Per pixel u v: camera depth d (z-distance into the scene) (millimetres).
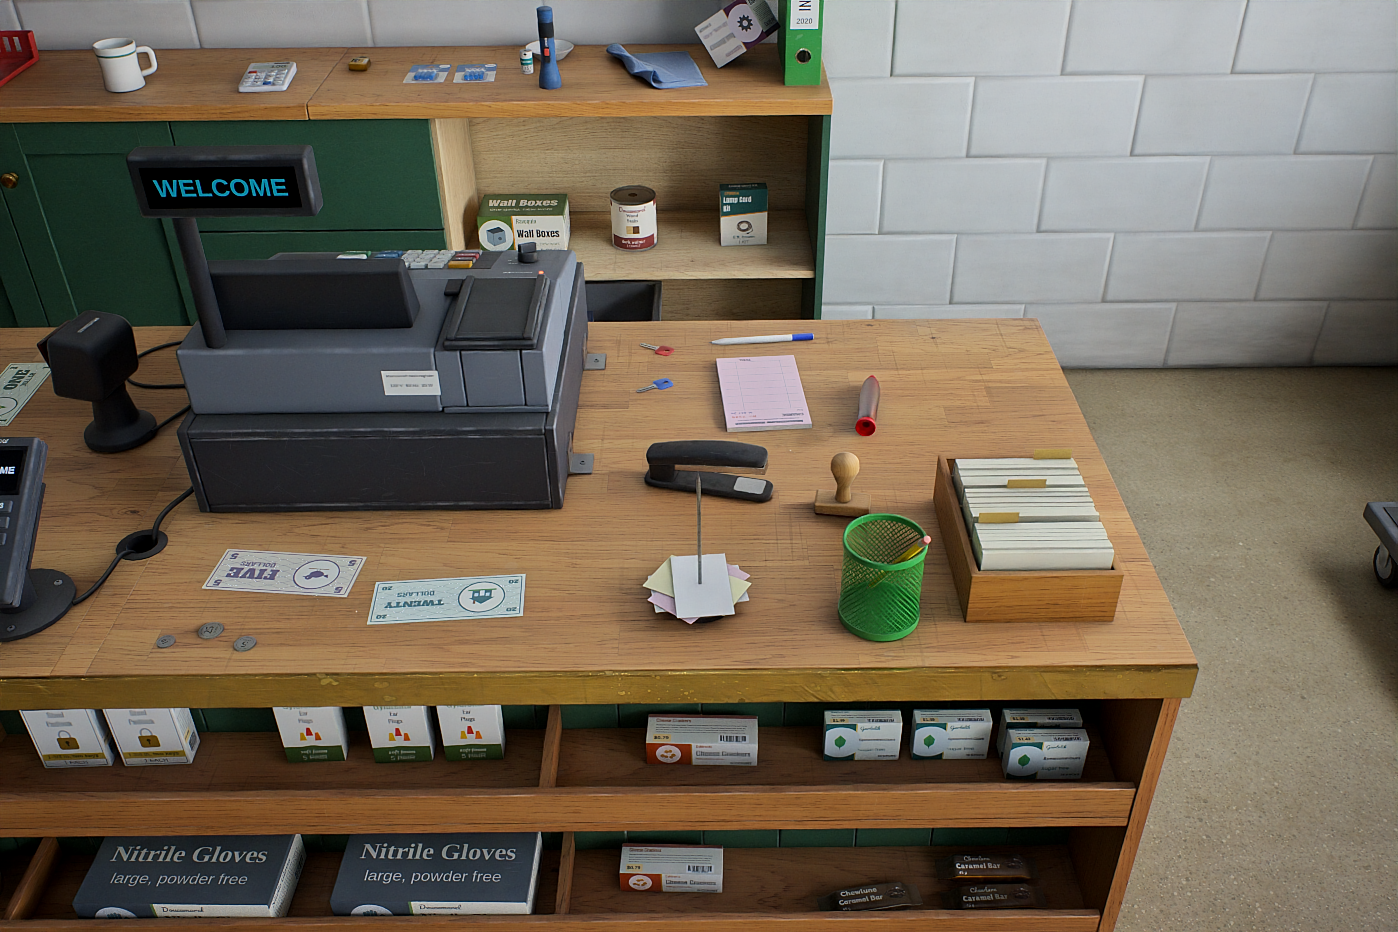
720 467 1421
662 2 2885
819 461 1490
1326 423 3224
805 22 2605
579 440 1531
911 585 1205
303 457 1371
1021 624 1254
